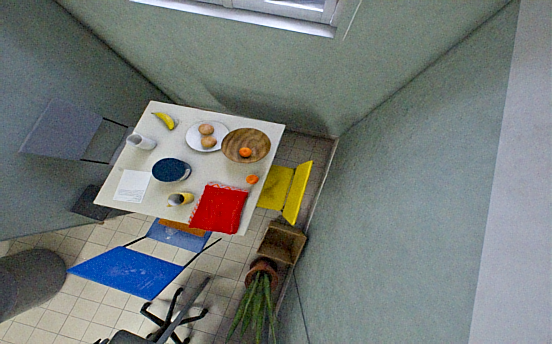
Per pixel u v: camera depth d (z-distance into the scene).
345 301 0.575
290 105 1.182
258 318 0.933
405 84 0.760
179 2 0.652
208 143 0.810
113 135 1.213
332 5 0.560
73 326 1.336
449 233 0.347
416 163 0.510
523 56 0.344
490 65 0.405
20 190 0.876
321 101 1.047
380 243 0.524
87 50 0.912
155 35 0.814
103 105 1.082
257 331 0.858
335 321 0.585
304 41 0.664
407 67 0.673
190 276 1.404
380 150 0.745
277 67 0.840
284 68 0.836
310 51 0.703
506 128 0.323
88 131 0.974
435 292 0.330
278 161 1.597
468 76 0.453
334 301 0.635
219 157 0.846
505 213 0.278
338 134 1.494
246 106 1.358
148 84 1.315
